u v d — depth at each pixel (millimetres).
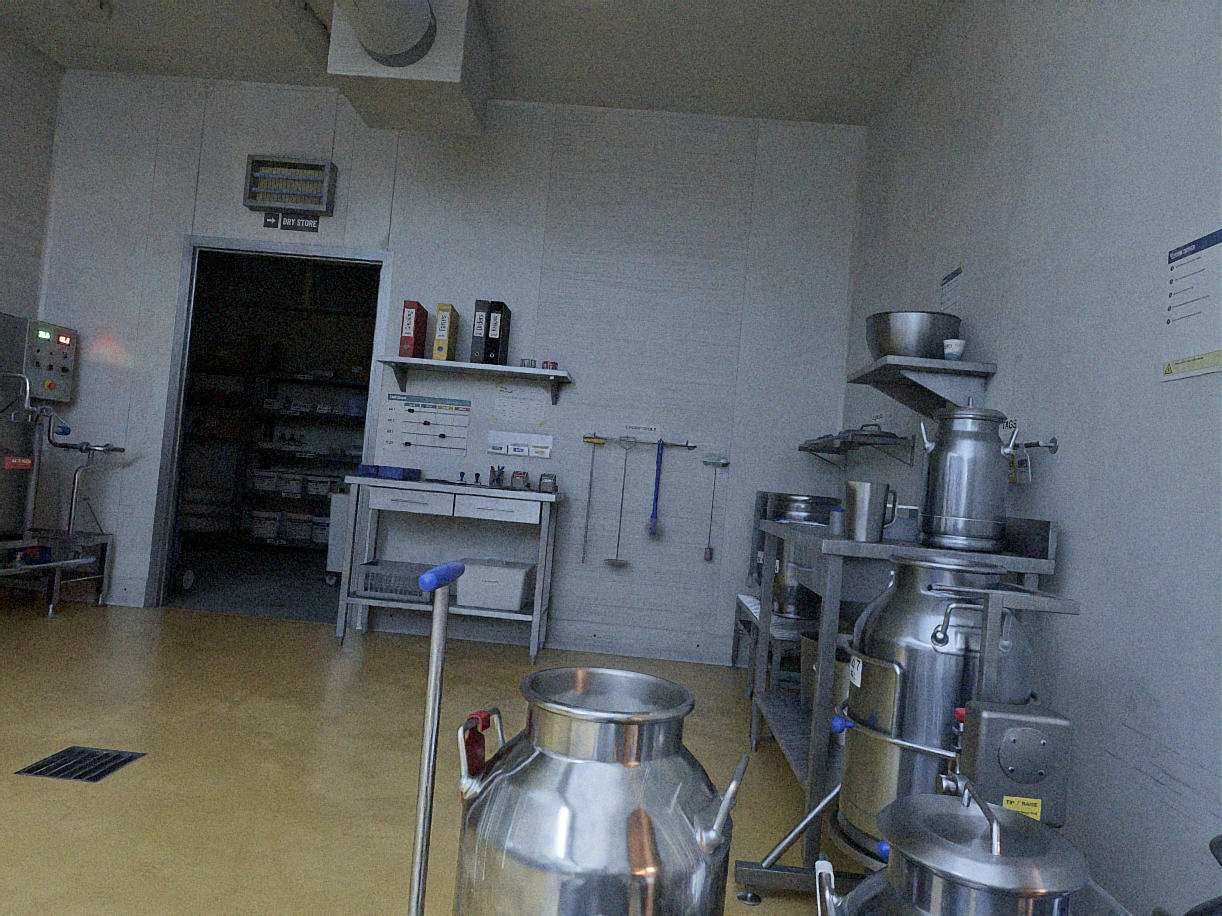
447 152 4820
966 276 2999
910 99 3907
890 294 3950
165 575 4854
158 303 4859
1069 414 2184
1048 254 2382
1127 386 1932
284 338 8500
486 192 4803
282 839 2090
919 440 3350
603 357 4747
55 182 4903
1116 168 2063
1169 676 1692
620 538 4711
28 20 4379
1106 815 1864
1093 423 2064
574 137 4793
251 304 8532
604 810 920
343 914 1774
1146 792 1732
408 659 4108
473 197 4805
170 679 3396
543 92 4671
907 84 3980
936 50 3581
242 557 7322
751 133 4754
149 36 4434
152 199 4880
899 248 3869
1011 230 2649
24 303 4767
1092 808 1921
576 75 4438
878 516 2195
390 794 2432
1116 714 1861
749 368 4712
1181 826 1617
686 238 4749
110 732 2731
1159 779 1695
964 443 2169
